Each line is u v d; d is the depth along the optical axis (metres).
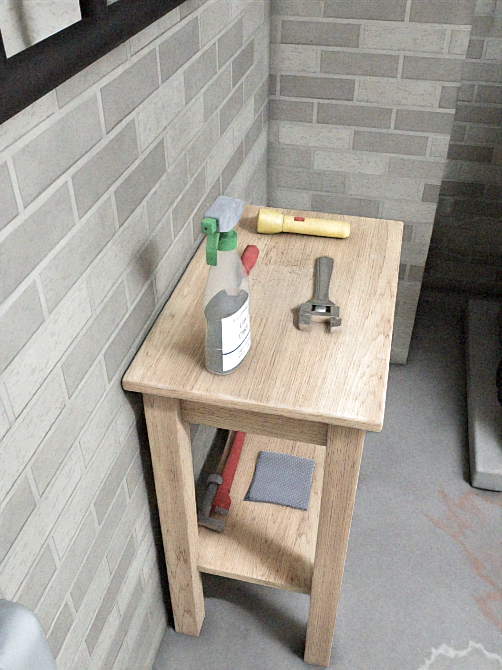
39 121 0.674
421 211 1.895
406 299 2.087
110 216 0.881
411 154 1.801
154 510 1.282
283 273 1.231
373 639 1.487
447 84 1.670
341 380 0.993
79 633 0.986
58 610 0.898
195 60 1.136
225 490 1.481
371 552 1.666
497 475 1.774
